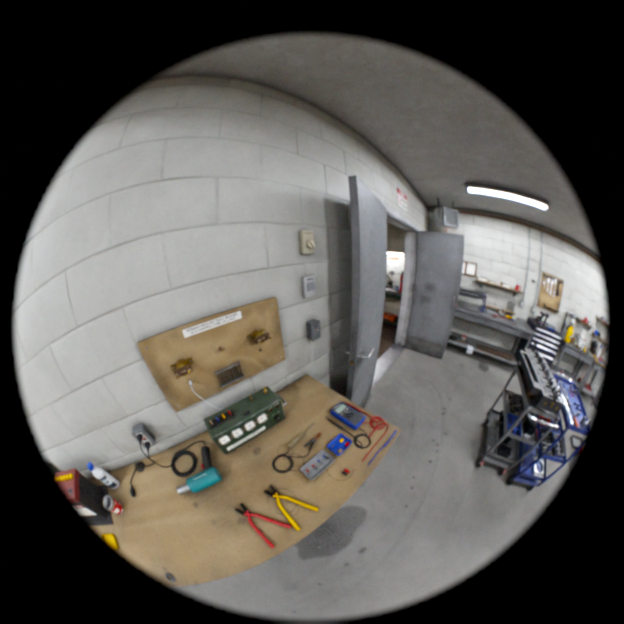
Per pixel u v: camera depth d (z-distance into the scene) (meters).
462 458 0.916
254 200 0.561
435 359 2.410
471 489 0.596
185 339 0.522
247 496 0.404
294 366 0.989
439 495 0.699
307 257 0.837
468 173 0.835
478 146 0.378
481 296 1.939
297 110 0.444
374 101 0.372
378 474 1.053
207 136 0.309
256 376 0.818
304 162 0.629
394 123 0.551
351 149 0.787
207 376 0.613
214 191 0.445
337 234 0.937
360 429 0.676
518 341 1.729
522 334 1.355
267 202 0.600
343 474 0.491
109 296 0.303
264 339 0.701
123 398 0.374
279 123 0.445
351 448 0.594
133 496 0.216
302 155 0.604
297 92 0.342
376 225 0.922
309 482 0.471
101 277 0.265
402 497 0.805
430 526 0.479
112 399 0.336
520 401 0.743
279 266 0.744
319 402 0.852
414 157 0.951
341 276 1.065
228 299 0.627
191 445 0.571
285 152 0.545
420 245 2.063
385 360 2.561
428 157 0.870
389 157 1.068
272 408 0.680
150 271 0.394
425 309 2.357
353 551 0.467
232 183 0.474
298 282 0.844
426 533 0.436
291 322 0.885
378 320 1.356
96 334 0.282
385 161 1.093
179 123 0.198
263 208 0.599
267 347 0.793
